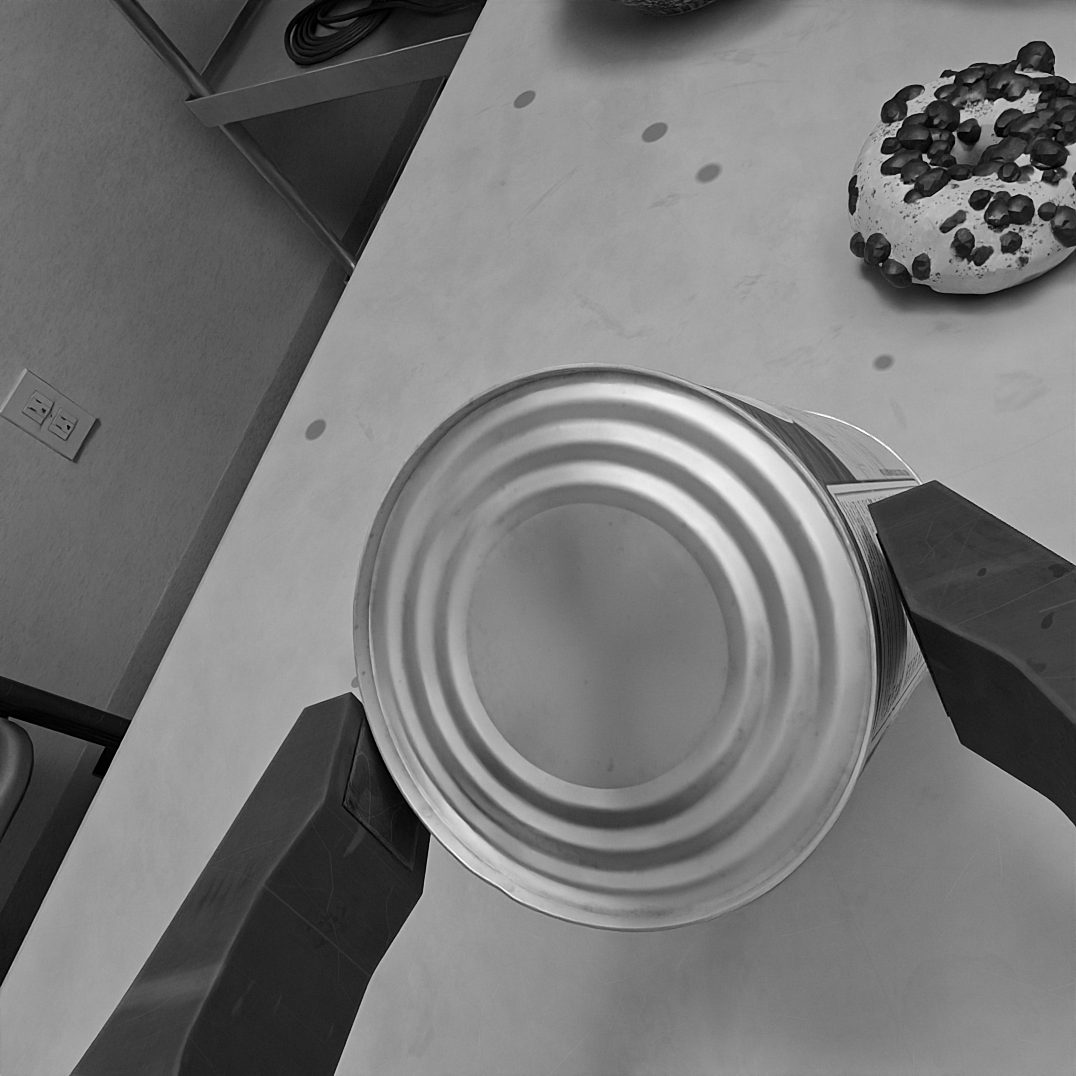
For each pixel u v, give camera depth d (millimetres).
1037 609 98
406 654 144
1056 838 218
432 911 278
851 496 127
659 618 125
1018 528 256
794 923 234
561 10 484
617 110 424
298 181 1586
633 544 126
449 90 495
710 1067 227
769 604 118
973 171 281
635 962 246
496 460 134
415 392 392
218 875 128
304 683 342
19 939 1281
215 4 1424
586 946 254
